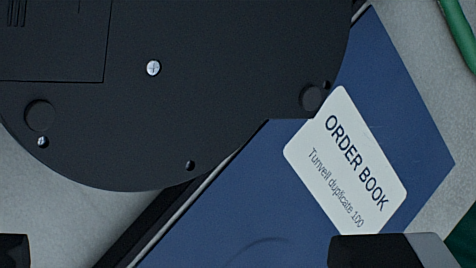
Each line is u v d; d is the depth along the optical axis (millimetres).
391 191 444
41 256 339
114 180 269
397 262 99
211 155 291
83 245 350
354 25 396
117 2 253
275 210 395
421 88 459
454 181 501
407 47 443
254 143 376
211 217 372
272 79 299
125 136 268
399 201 451
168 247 361
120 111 264
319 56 310
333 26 311
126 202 358
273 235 398
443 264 98
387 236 106
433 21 451
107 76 258
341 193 420
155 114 273
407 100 433
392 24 431
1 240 99
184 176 286
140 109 269
